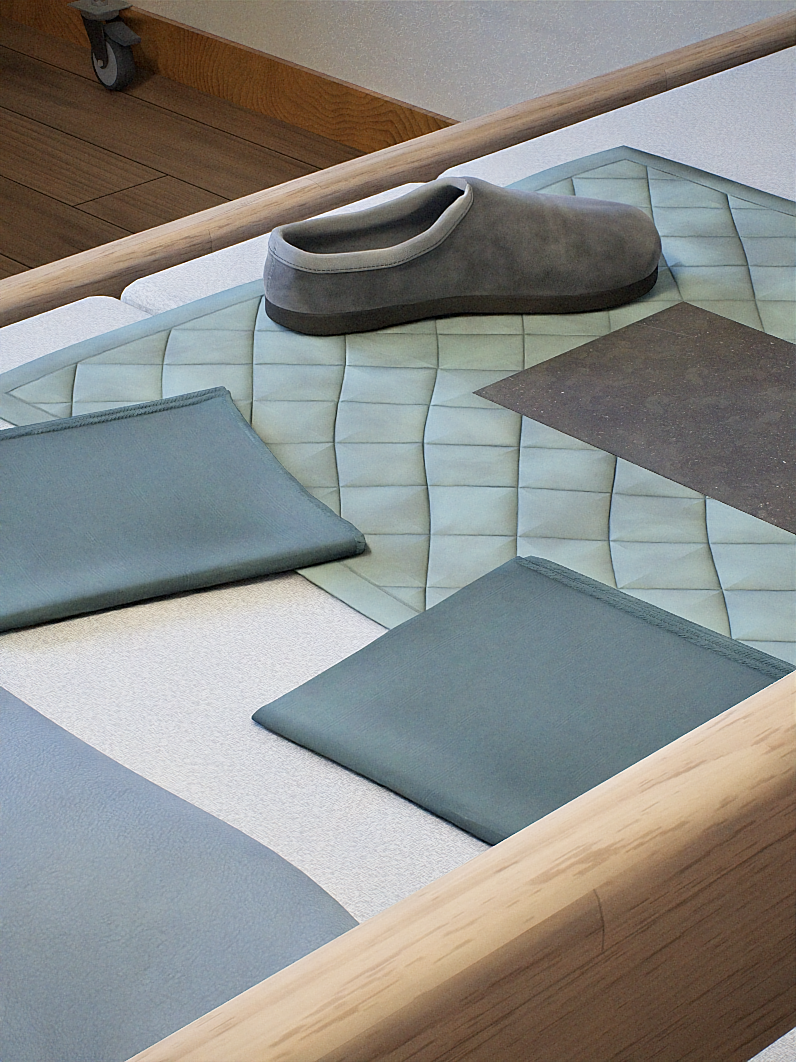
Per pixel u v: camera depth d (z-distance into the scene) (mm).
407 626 1320
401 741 1231
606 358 1605
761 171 1881
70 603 1336
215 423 1507
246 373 1583
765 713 611
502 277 1646
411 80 3220
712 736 603
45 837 1001
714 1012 606
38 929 975
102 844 997
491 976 539
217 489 1440
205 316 1653
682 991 593
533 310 1657
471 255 1638
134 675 1295
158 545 1390
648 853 569
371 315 1629
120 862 991
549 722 1244
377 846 1175
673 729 1239
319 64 3328
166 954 963
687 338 1631
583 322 1652
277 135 3351
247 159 3278
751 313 1666
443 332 1637
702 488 1462
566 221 1653
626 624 1321
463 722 1246
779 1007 627
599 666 1288
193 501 1429
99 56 3467
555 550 1401
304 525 1406
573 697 1263
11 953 974
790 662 1306
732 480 1470
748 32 2145
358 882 1152
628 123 1962
